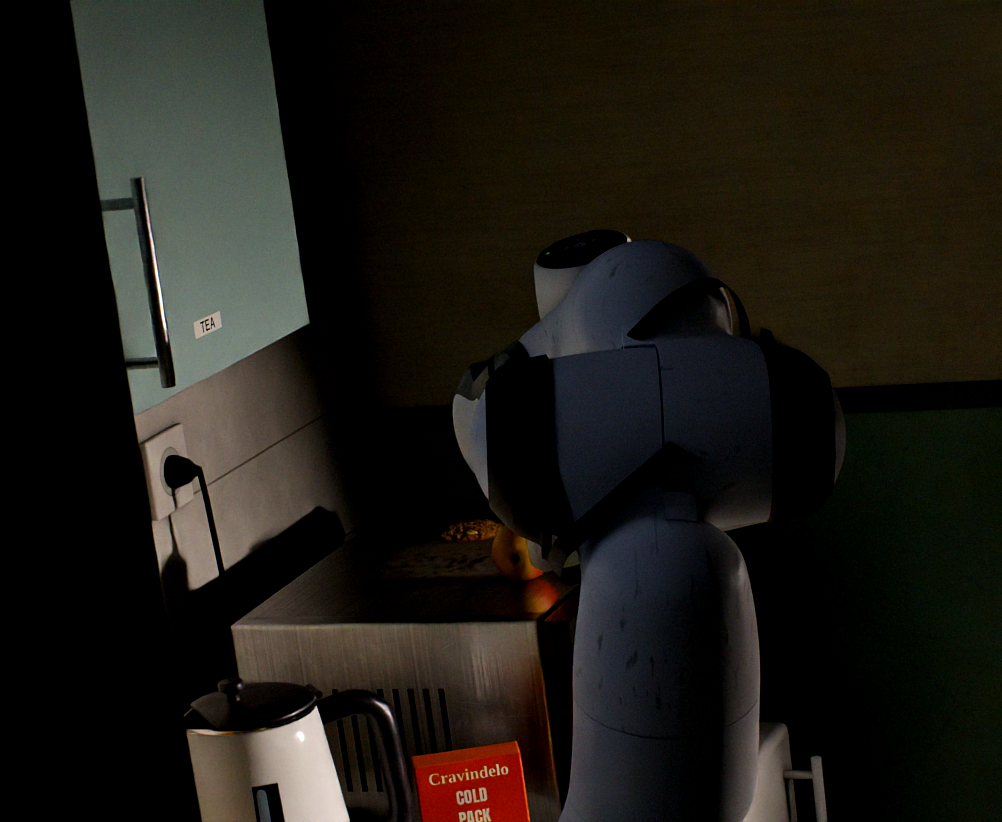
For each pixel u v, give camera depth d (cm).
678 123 318.2
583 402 165.0
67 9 25.6
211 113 241.3
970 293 311.7
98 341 26.0
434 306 334.0
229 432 308.5
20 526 24.6
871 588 324.2
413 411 338.1
